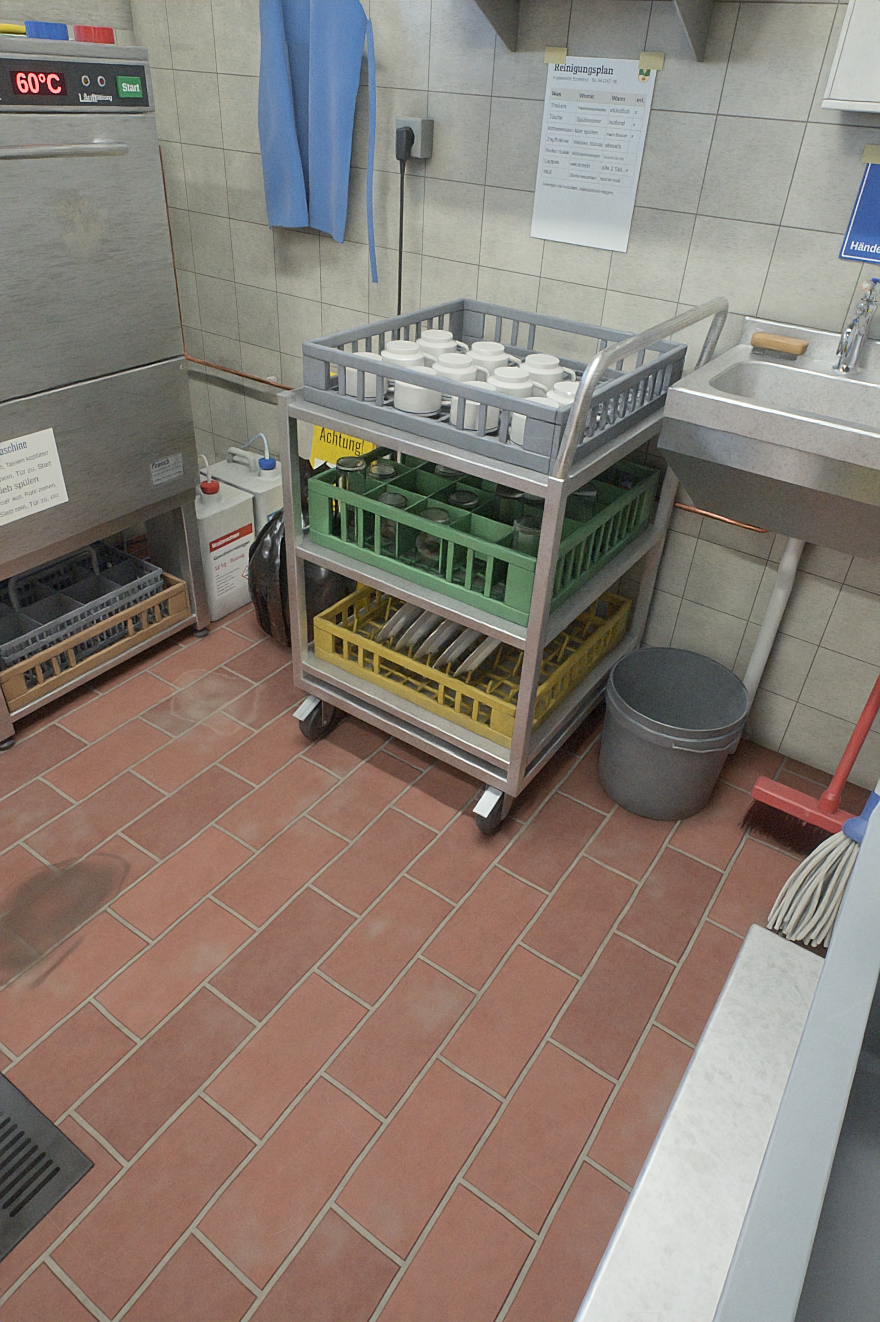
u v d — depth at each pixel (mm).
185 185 2129
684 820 1707
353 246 1927
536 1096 1229
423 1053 1273
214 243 2162
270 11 1692
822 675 1754
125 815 1634
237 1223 1074
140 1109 1183
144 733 1833
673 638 1919
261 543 1998
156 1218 1074
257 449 2428
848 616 1665
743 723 1604
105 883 1498
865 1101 387
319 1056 1260
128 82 1429
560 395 1339
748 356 1469
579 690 1719
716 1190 357
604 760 1734
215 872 1532
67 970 1354
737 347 1510
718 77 1379
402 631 1727
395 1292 1023
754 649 1736
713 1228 345
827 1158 227
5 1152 1125
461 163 1692
